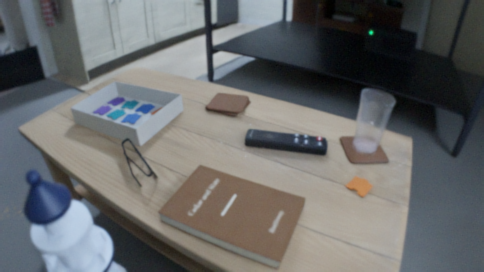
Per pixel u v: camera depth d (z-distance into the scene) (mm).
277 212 422
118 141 620
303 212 448
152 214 447
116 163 555
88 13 1773
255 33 2128
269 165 549
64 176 789
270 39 1983
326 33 2193
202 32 3039
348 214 439
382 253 369
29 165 1172
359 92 1785
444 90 1319
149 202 469
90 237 345
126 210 452
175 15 2523
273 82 1901
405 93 1263
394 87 1319
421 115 1538
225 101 747
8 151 1262
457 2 2039
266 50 1759
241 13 3448
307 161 557
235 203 440
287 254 383
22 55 1911
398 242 381
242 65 2175
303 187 497
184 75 2022
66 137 634
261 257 365
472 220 858
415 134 1365
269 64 2193
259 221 409
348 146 586
